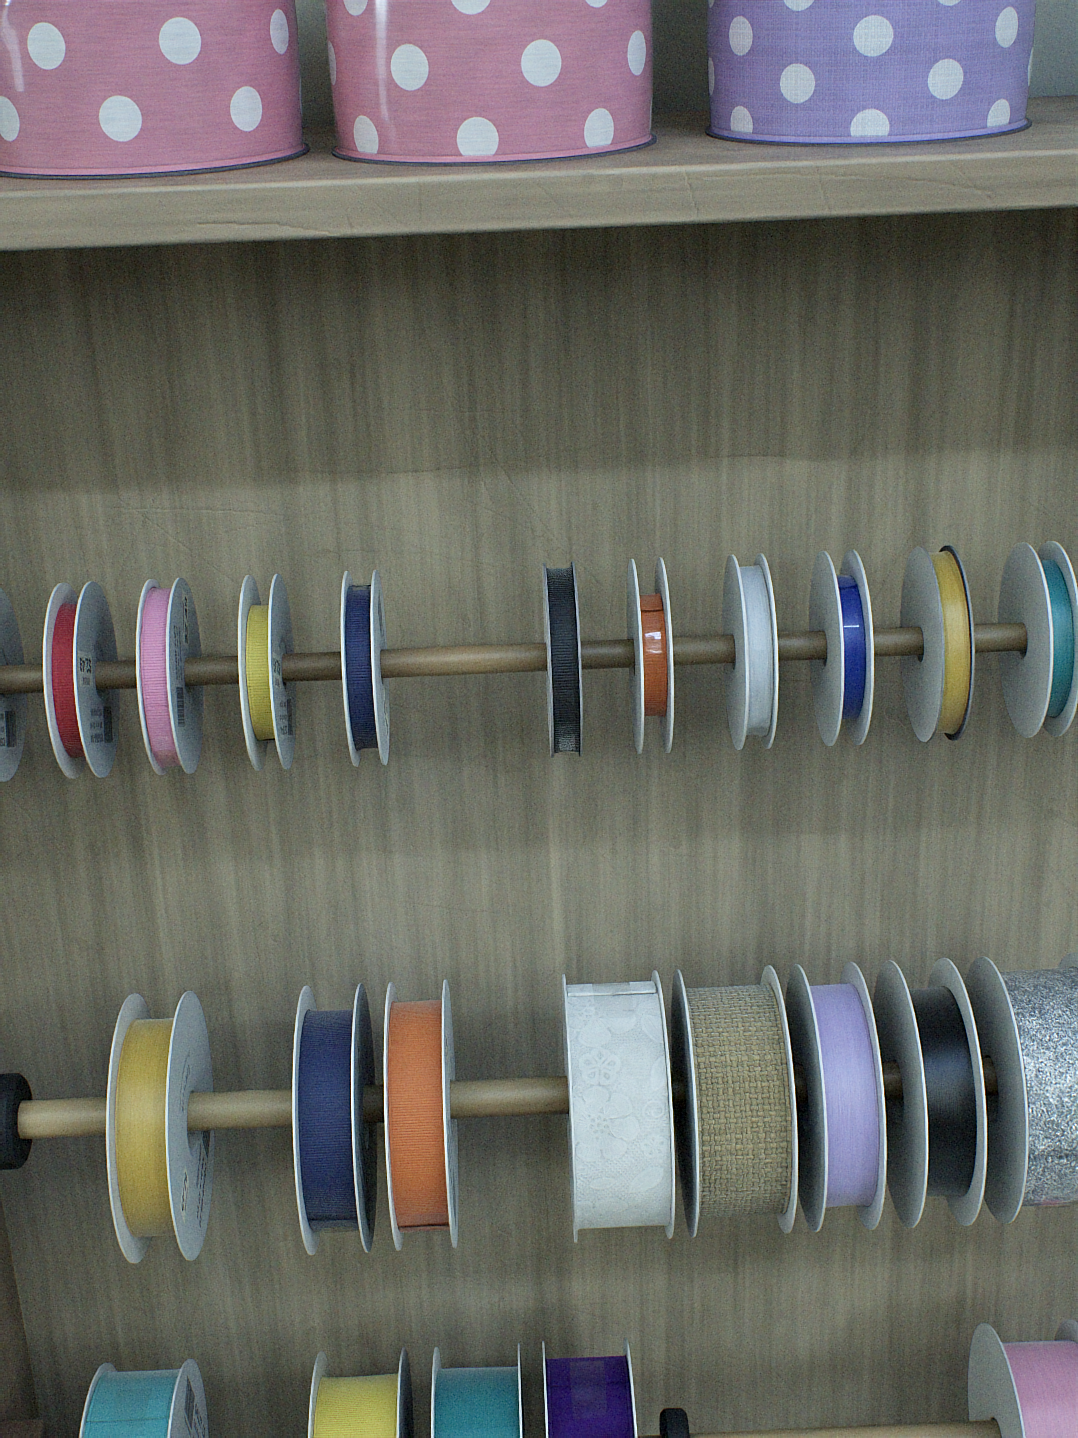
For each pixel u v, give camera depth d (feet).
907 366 2.537
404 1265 3.109
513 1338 3.175
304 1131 2.506
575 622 2.280
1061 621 2.299
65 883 2.814
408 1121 2.502
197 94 1.984
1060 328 2.522
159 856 2.800
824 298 2.498
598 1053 2.523
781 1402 3.244
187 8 1.950
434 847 2.806
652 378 2.535
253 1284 3.117
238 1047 2.935
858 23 1.973
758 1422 3.260
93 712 2.345
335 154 2.101
